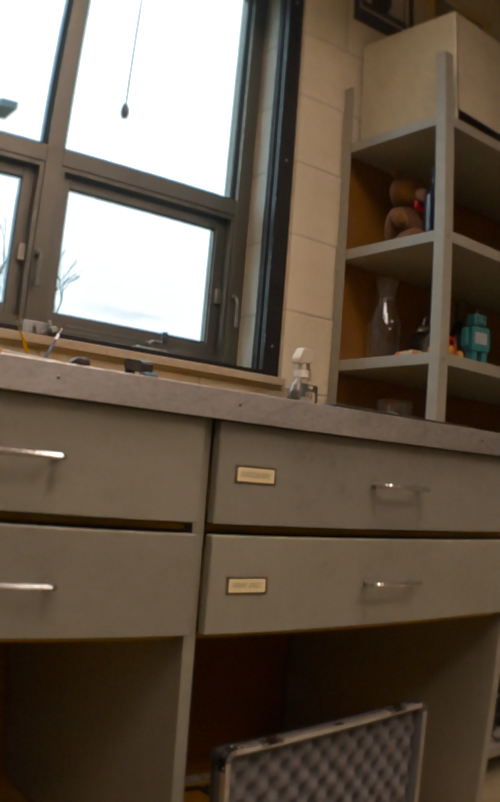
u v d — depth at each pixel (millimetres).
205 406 1166
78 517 1106
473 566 1543
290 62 2232
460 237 2024
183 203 2228
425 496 1462
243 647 2036
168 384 1131
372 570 1378
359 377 2311
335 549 1328
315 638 2049
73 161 2028
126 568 1102
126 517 1105
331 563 1323
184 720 1168
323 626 1310
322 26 2297
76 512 1062
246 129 2360
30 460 1026
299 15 2261
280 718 2100
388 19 2472
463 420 2583
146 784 1205
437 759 1689
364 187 2352
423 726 1309
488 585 1572
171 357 1976
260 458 1243
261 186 2330
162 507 1139
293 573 1275
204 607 1182
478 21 2773
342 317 2280
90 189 2090
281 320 2180
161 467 1141
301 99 2235
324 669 2008
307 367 2098
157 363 1913
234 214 2325
